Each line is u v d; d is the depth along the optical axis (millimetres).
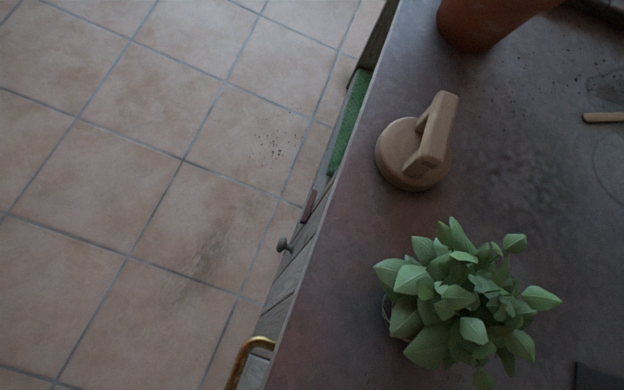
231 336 1150
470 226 394
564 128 460
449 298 235
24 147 1204
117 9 1416
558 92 476
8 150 1193
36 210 1155
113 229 1179
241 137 1358
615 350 383
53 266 1118
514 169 428
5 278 1089
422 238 289
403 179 374
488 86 458
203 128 1339
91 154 1236
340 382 323
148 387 1072
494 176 420
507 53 480
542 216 415
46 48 1317
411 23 465
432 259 281
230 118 1372
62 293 1102
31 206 1156
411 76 440
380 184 389
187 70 1397
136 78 1348
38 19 1343
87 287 1118
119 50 1368
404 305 261
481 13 408
